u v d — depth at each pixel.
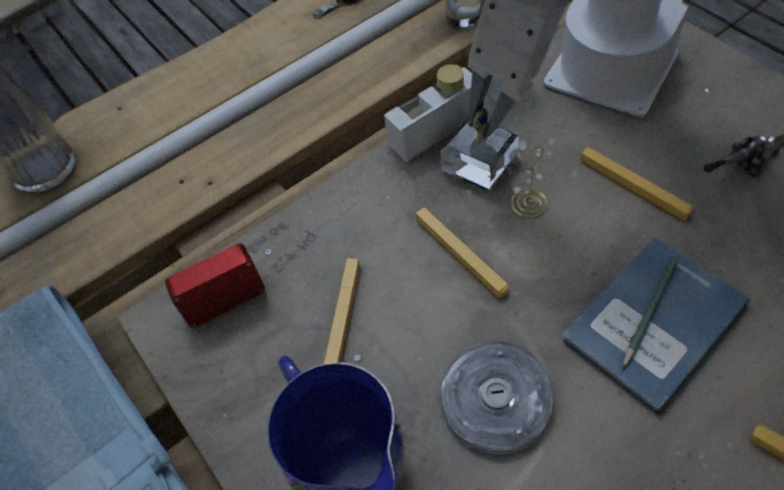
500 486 0.588
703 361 0.636
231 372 0.672
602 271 0.700
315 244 0.751
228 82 0.938
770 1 2.024
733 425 0.600
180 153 0.875
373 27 0.964
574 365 0.645
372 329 0.686
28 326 0.698
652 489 0.576
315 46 0.965
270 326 0.698
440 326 0.681
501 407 0.614
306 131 0.872
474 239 0.737
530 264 0.713
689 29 0.896
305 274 0.730
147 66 2.102
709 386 0.622
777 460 0.580
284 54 0.961
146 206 0.824
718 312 0.650
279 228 0.768
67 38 2.219
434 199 0.772
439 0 1.006
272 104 0.906
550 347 0.658
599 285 0.691
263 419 0.642
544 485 0.586
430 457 0.608
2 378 0.671
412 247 0.738
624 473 0.585
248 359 0.679
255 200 0.844
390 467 0.482
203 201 0.821
